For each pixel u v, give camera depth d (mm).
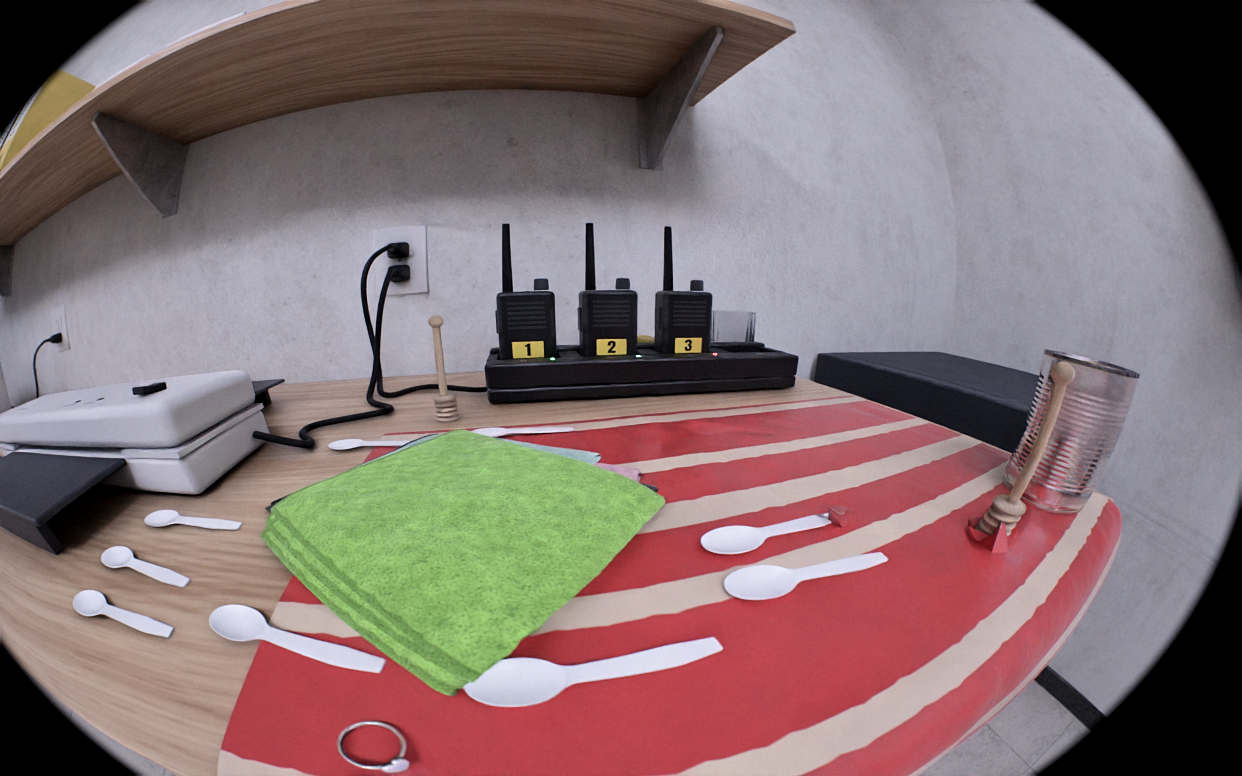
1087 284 333
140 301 368
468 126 412
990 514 114
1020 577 77
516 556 118
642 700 71
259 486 185
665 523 168
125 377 397
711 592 119
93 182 208
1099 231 250
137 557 91
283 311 453
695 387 389
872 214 583
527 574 110
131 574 78
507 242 354
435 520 135
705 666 83
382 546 115
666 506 183
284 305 450
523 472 178
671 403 366
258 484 188
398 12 161
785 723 54
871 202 574
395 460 188
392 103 369
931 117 514
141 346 394
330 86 288
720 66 311
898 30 351
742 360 387
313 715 50
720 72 328
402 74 305
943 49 290
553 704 71
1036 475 125
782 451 243
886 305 664
